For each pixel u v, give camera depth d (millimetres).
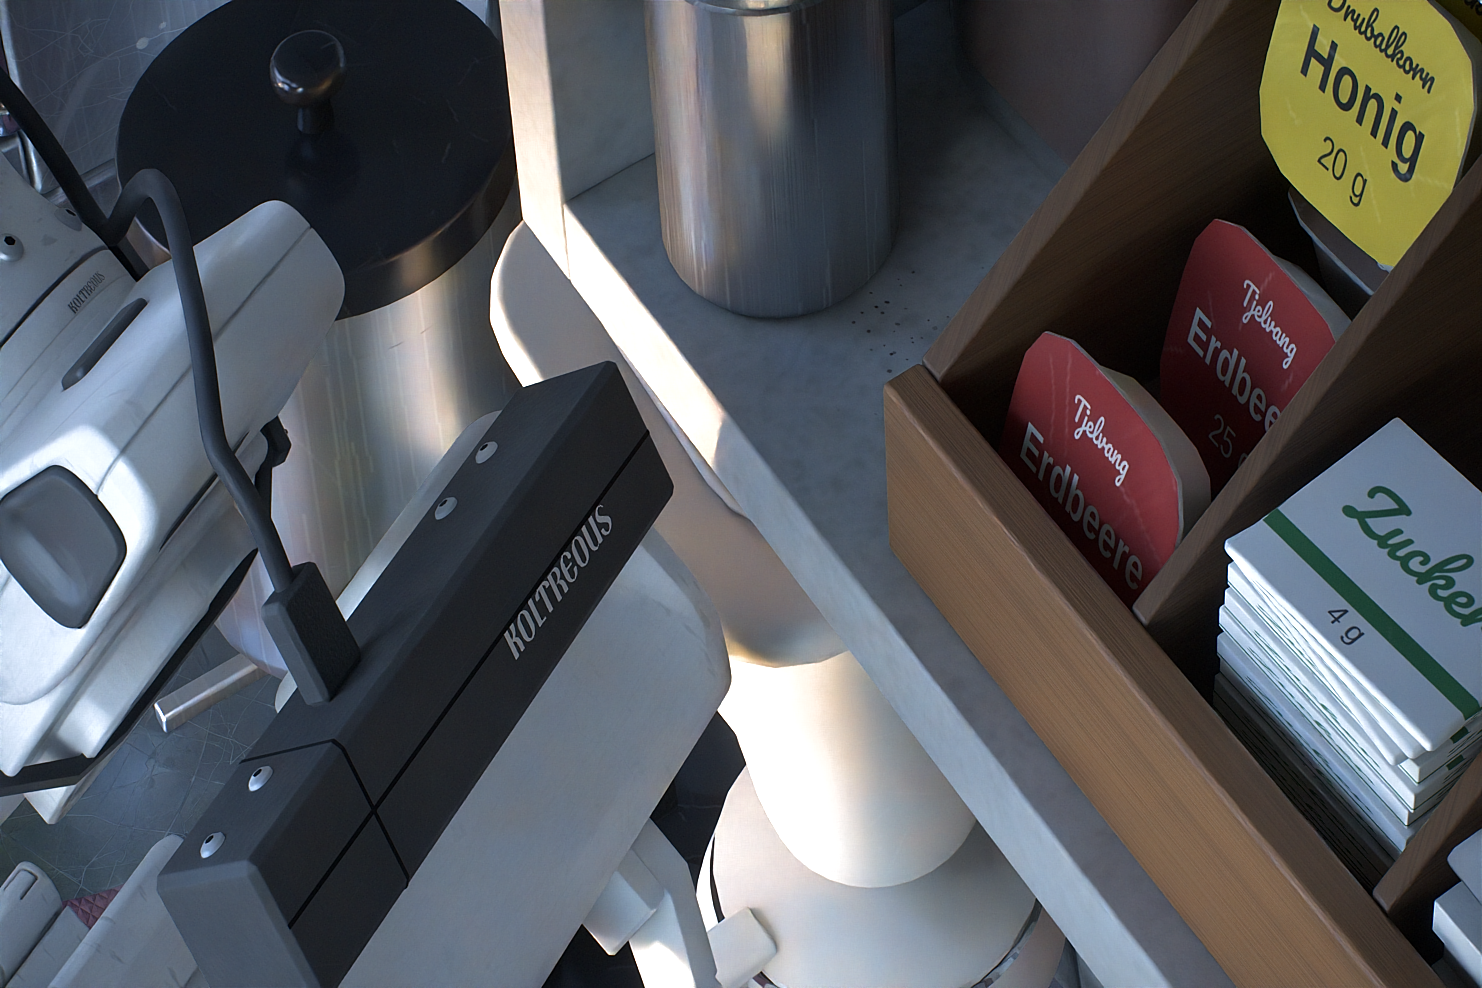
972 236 755
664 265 757
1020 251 673
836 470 711
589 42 757
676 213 740
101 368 616
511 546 626
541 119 768
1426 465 619
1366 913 578
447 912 672
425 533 641
